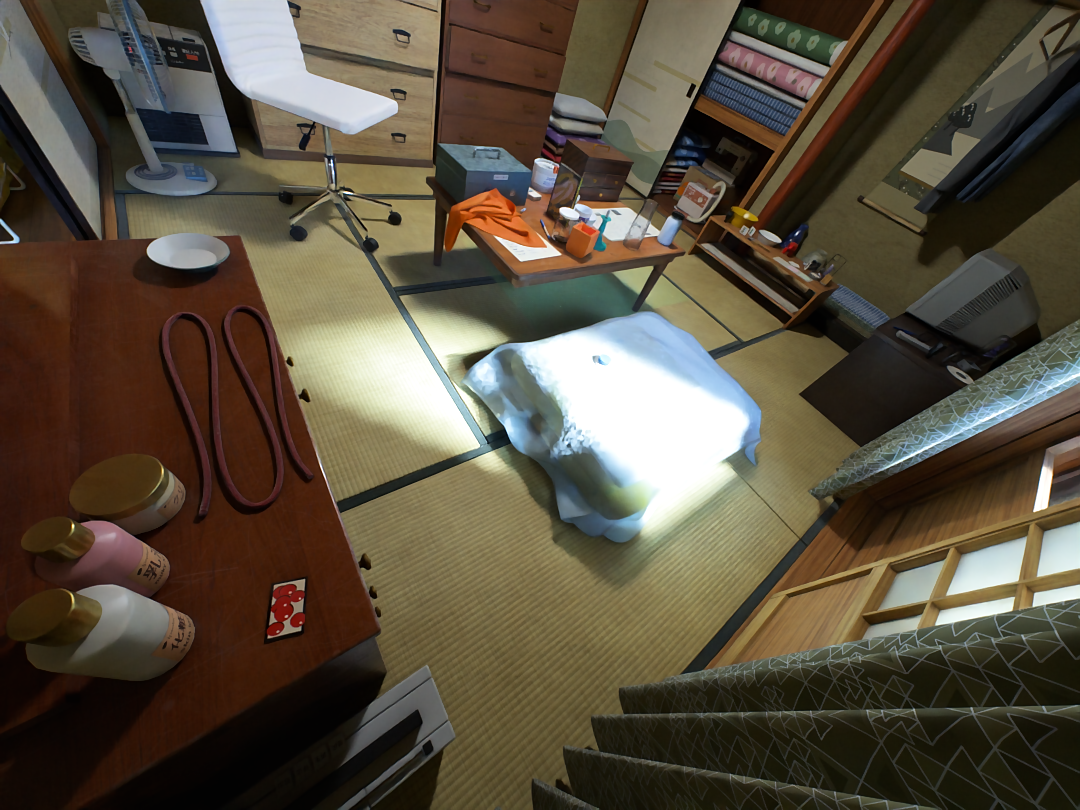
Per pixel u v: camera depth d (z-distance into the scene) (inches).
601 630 40.30
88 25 70.20
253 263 61.86
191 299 23.75
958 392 54.95
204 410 19.43
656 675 38.95
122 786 11.53
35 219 55.40
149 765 11.77
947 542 32.54
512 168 61.37
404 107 91.44
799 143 100.61
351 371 53.24
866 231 109.24
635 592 43.93
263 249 64.72
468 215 57.06
